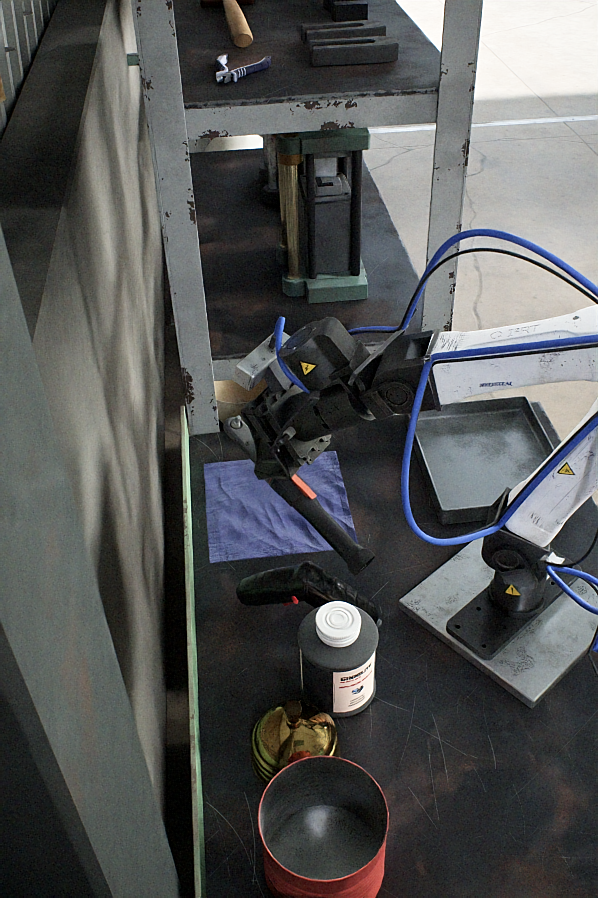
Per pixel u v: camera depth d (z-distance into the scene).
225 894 0.840
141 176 2.702
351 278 1.501
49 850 0.579
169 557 2.264
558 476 0.918
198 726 0.966
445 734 0.969
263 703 1.005
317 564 1.169
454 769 0.936
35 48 1.867
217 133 1.150
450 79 1.138
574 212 3.776
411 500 1.261
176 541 2.307
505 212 3.787
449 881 0.845
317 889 0.766
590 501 1.251
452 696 1.007
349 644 0.938
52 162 1.341
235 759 0.951
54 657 0.398
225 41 1.339
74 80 1.655
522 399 1.401
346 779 0.860
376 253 1.632
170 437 2.643
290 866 0.857
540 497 0.942
